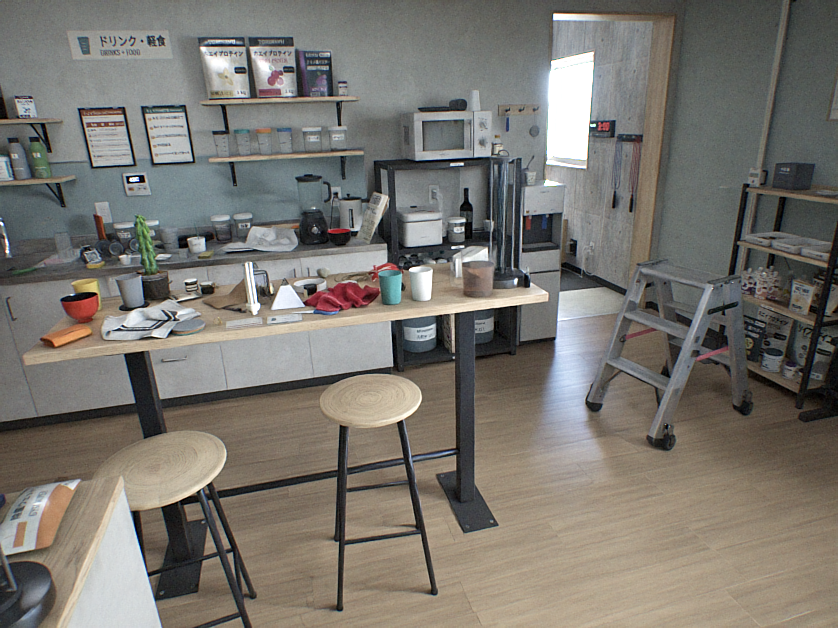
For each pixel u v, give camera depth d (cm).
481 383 319.5
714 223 357.9
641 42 405.3
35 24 274.1
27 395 275.9
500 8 329.9
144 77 294.0
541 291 174.1
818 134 281.8
